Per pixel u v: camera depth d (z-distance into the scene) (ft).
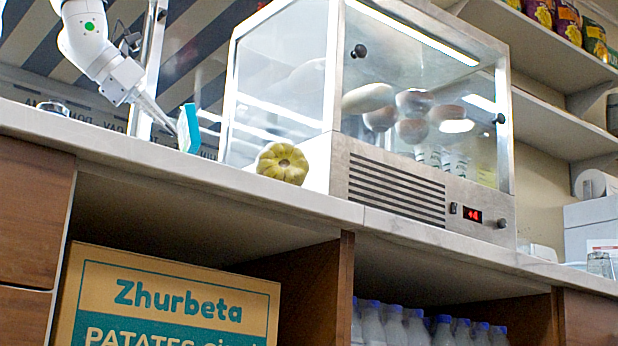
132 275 3.726
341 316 4.315
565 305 5.619
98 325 3.555
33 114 3.290
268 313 4.204
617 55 11.245
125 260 3.722
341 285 4.369
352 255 4.477
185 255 5.165
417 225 4.679
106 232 4.661
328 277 4.445
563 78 9.559
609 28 11.306
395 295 6.160
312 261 4.612
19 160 3.287
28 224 3.248
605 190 8.524
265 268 5.013
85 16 4.393
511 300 5.929
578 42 9.149
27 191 3.278
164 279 3.834
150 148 3.617
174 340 3.789
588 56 9.005
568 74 9.449
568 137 8.896
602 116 10.551
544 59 9.118
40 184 3.321
